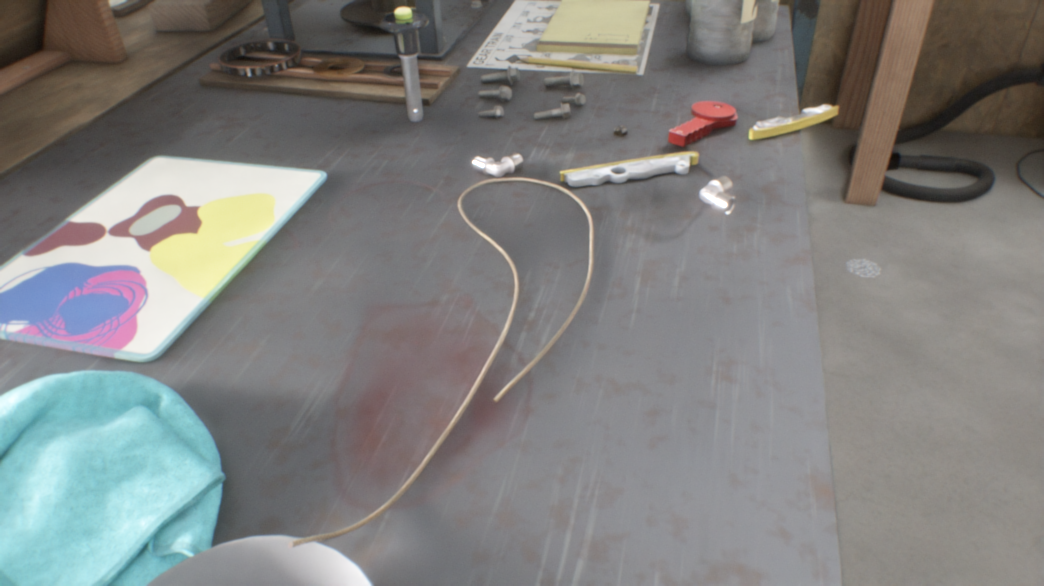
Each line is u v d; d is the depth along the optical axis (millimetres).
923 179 2376
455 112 821
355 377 489
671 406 458
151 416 423
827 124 2719
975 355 1723
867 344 1766
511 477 419
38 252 615
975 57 2473
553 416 455
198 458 412
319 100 862
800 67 2258
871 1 2421
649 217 633
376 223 641
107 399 441
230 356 510
